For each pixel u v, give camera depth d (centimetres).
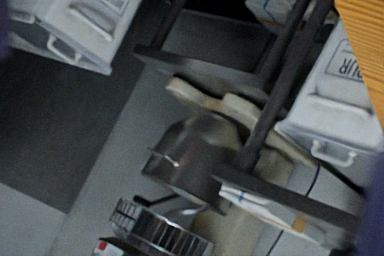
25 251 344.4
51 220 349.7
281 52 236.8
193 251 272.7
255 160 209.2
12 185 331.3
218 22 347.3
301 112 202.1
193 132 253.2
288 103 240.7
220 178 207.3
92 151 355.1
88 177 356.9
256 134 210.1
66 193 351.2
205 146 250.9
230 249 270.2
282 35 237.5
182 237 276.8
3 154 324.8
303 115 201.3
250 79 234.5
